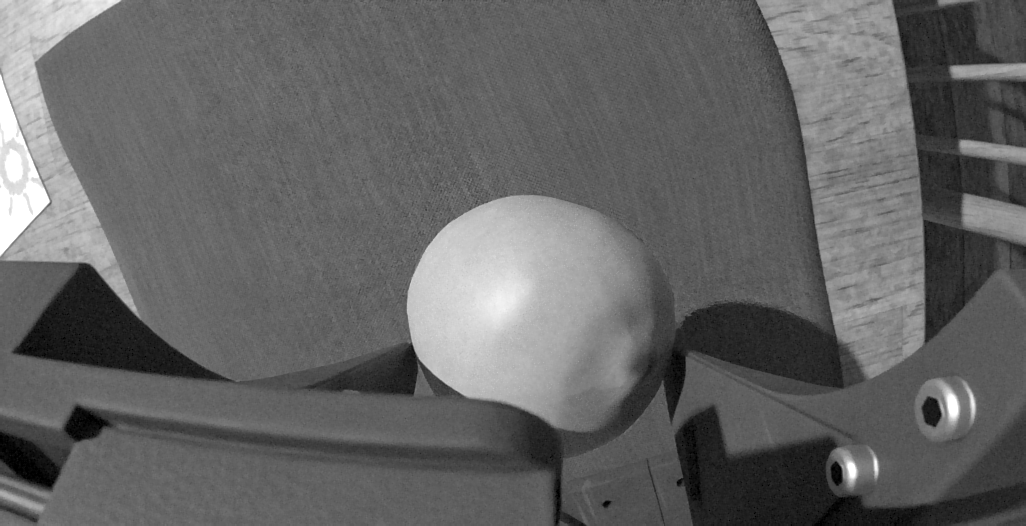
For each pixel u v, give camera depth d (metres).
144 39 0.243
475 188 0.250
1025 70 0.291
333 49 0.239
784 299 0.250
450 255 0.126
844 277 0.245
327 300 0.270
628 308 0.116
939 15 0.843
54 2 0.242
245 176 0.257
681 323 0.257
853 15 0.215
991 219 0.350
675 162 0.239
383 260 0.262
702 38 0.225
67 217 0.274
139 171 0.261
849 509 0.057
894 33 0.215
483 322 0.113
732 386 0.097
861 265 0.243
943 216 0.409
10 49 0.251
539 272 0.113
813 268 0.245
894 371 0.051
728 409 0.099
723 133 0.234
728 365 0.109
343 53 0.239
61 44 0.247
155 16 0.240
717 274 0.250
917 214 0.234
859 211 0.237
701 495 0.112
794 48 0.222
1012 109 0.866
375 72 0.240
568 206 0.131
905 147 0.227
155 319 0.282
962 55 0.855
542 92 0.237
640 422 0.272
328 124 0.248
